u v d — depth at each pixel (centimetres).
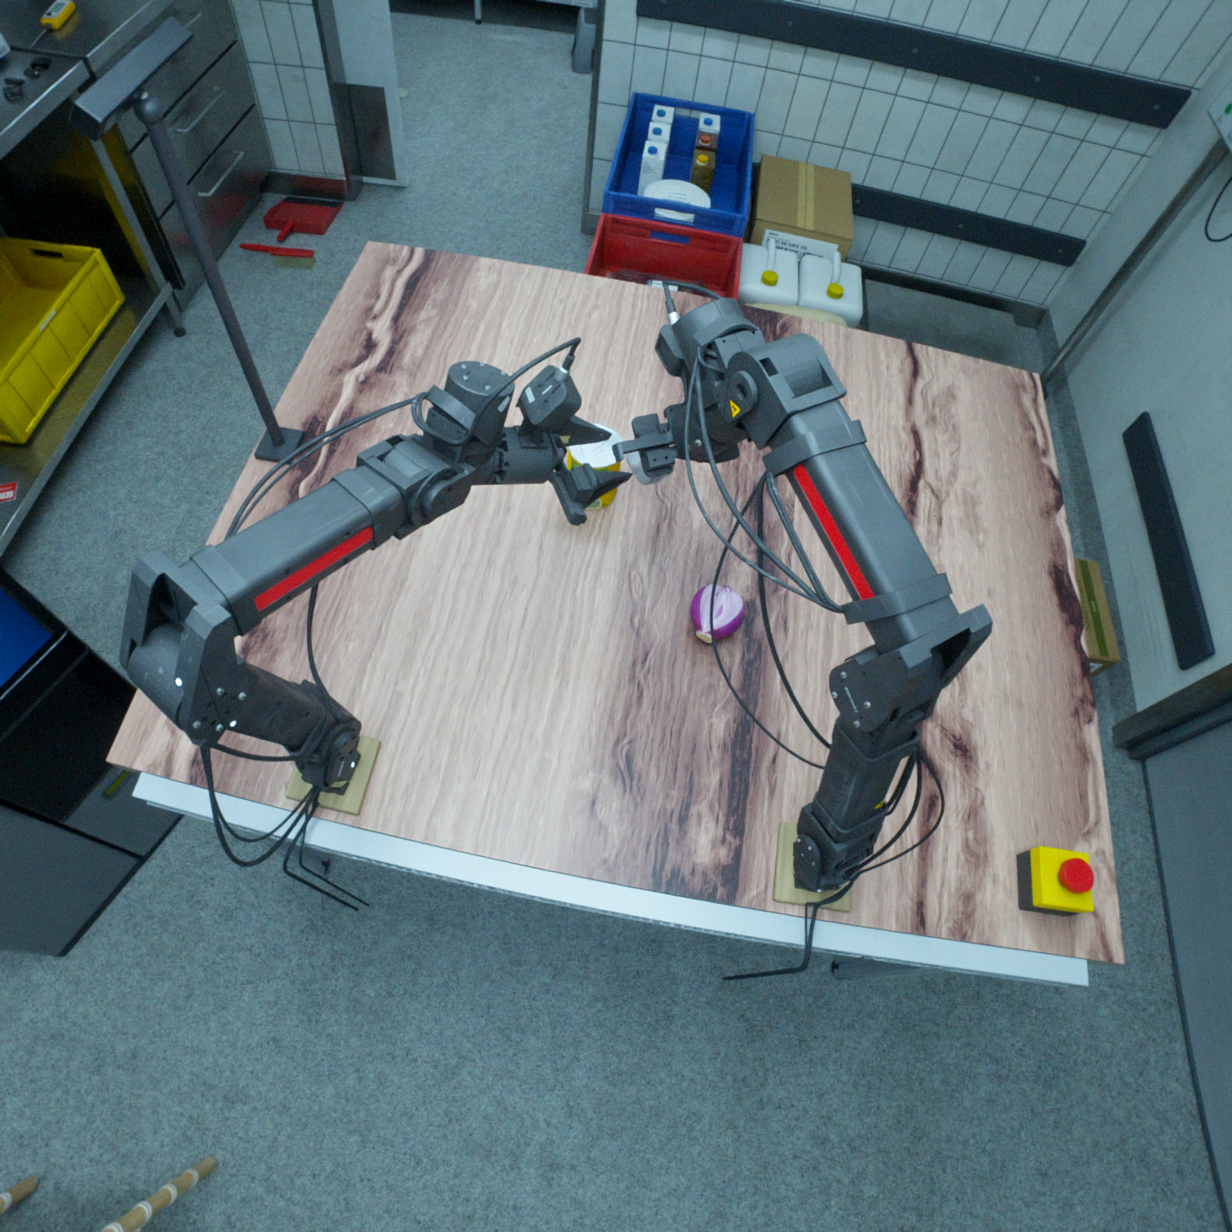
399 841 85.9
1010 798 93.5
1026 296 267.6
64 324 196.6
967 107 214.8
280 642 96.1
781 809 90.9
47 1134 135.3
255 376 97.4
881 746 61.6
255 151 253.7
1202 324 184.9
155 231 215.0
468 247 271.7
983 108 214.0
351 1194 135.5
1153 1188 145.3
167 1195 117.8
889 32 199.5
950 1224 140.1
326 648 96.3
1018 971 83.3
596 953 162.1
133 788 145.4
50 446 191.6
